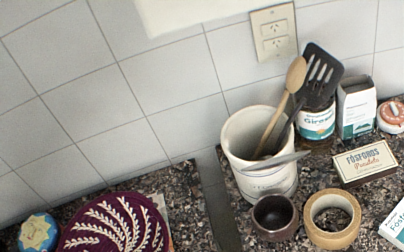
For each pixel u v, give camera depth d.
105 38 0.606
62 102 0.685
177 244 0.886
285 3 0.661
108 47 0.624
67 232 0.844
